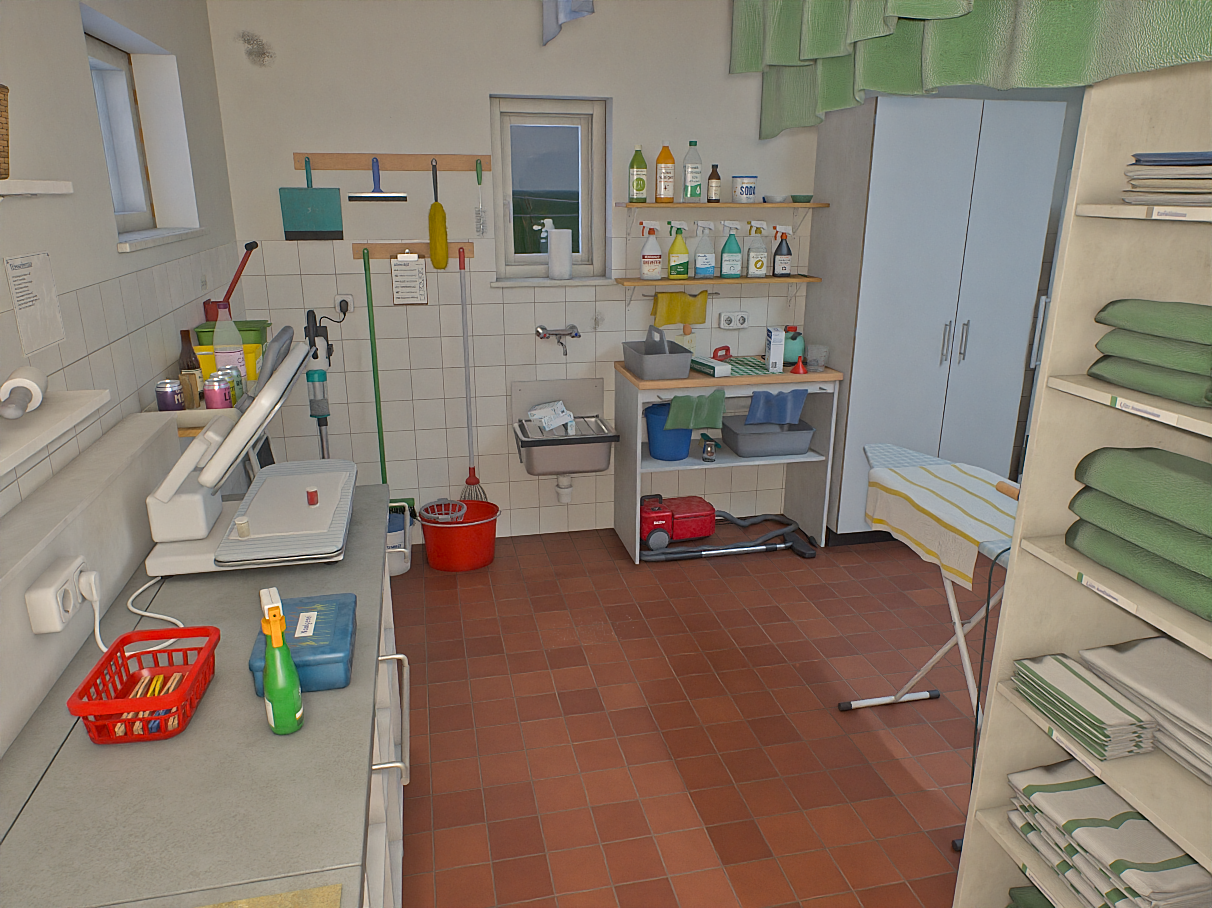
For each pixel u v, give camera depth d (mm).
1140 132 1426
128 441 1944
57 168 1841
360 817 1122
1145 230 1485
